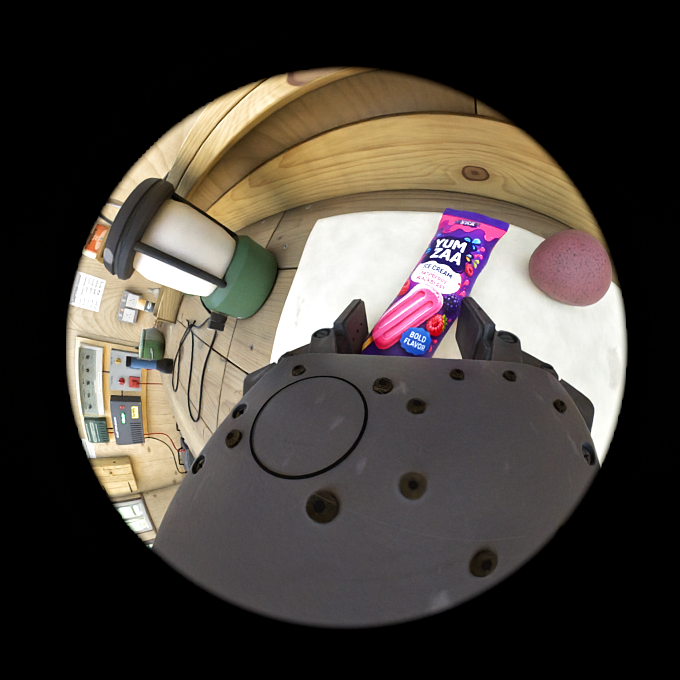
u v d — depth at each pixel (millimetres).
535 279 71
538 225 78
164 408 877
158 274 89
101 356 370
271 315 186
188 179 73
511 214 92
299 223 200
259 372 79
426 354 92
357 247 153
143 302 433
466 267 82
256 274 163
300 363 53
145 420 701
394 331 98
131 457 525
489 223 84
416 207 134
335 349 71
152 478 660
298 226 199
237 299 162
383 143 90
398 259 134
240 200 198
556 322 72
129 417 538
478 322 62
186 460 822
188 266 101
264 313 192
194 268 107
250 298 172
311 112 68
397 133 75
